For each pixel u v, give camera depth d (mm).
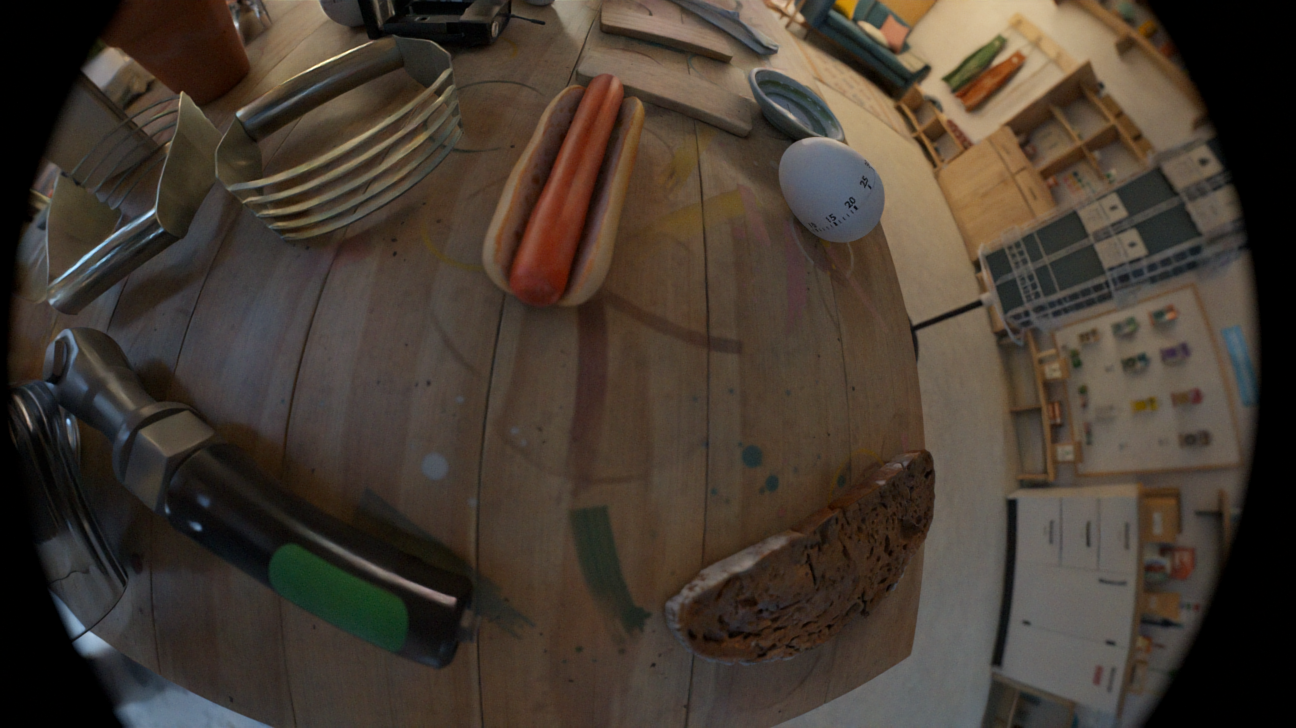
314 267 105
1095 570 677
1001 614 1154
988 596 1150
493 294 124
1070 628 677
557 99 118
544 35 182
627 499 118
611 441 122
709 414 135
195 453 51
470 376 115
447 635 63
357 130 125
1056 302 563
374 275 113
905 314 194
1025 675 786
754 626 103
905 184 1885
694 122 187
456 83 149
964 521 1195
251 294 93
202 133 73
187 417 57
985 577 1171
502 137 145
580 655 97
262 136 92
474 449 109
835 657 118
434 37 141
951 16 1664
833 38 2226
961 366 1476
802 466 140
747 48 258
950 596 1057
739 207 171
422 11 144
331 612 53
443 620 64
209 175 83
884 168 1831
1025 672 796
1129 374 834
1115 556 596
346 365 102
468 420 111
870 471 151
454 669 83
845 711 784
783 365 151
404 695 73
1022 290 650
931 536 1098
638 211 152
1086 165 978
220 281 88
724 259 157
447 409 109
